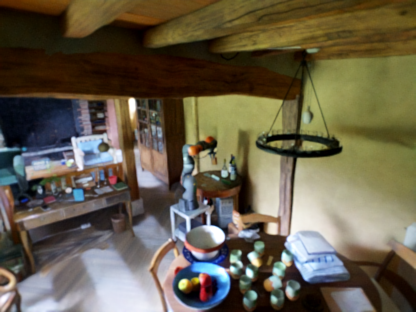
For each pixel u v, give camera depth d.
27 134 7.376
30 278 3.022
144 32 1.862
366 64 2.313
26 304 2.672
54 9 1.455
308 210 3.127
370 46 2.126
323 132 2.777
